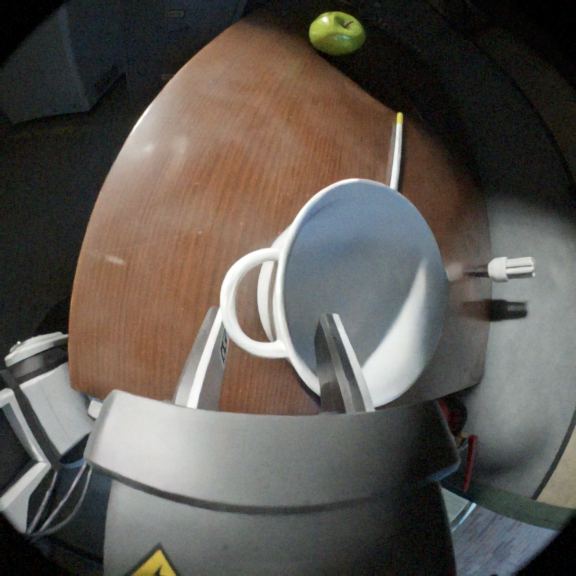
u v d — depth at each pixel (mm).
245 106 157
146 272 129
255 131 160
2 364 343
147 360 126
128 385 119
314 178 179
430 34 366
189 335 139
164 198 134
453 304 260
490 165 348
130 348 122
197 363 70
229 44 148
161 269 133
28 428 75
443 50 367
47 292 544
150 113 124
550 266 213
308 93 183
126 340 121
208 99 143
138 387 122
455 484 260
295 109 176
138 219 126
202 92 141
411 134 251
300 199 173
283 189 168
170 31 269
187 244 140
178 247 138
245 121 157
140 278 127
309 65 188
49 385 140
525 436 172
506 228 324
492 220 361
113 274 119
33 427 82
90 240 111
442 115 332
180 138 136
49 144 470
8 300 413
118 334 119
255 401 154
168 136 132
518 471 140
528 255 268
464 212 297
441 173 274
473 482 223
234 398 148
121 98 632
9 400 64
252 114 159
